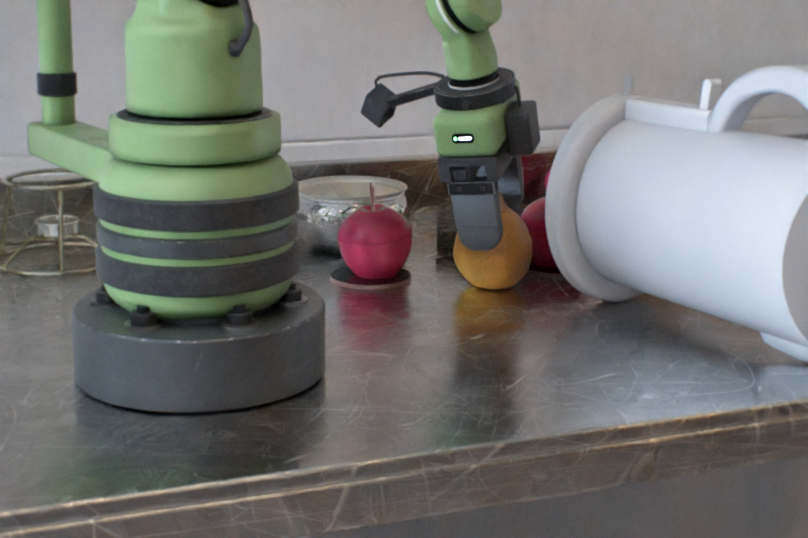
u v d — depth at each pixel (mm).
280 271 891
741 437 881
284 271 895
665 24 1605
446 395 896
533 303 1120
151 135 853
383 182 1339
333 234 1251
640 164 1022
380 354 982
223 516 758
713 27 1630
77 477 757
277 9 1429
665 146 1017
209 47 854
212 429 831
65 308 1093
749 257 920
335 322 1061
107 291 904
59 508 722
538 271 1209
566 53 1565
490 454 814
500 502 823
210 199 852
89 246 1303
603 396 897
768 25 1659
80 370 893
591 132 1070
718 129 1004
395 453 796
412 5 1484
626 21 1585
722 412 872
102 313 903
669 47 1614
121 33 1375
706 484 1762
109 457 786
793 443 898
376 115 1160
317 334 911
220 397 857
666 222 985
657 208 994
